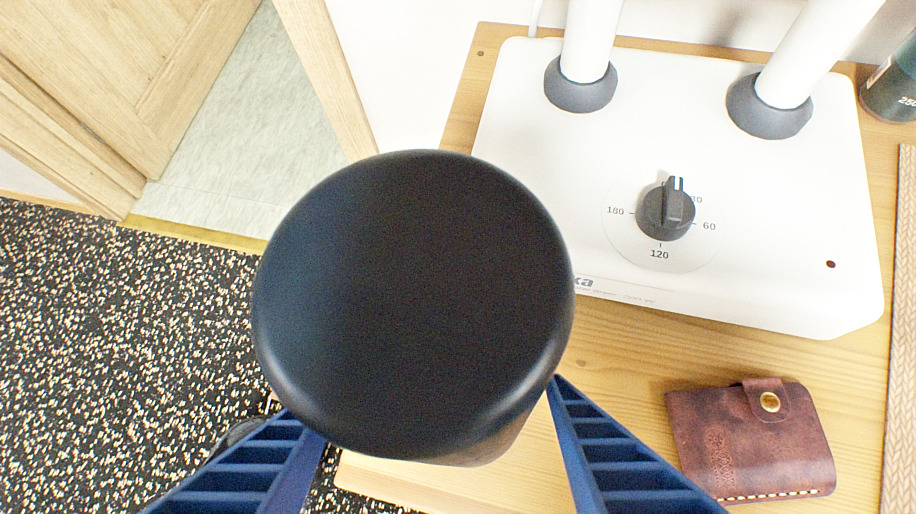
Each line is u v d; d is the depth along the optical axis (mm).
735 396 308
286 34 1839
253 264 1411
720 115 334
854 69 427
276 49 1807
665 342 335
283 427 131
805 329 301
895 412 301
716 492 289
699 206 304
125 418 1241
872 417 303
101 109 1322
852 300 271
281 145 1599
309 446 126
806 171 309
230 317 1343
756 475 289
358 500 1114
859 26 250
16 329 1380
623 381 326
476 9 508
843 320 278
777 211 298
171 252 1452
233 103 1702
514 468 308
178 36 1558
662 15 462
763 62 439
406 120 711
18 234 1530
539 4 347
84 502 1158
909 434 294
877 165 383
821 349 324
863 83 419
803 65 277
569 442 122
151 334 1339
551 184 320
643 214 291
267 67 1768
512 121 346
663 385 323
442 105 661
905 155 381
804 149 316
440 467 312
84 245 1490
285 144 1600
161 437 1213
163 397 1258
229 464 113
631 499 99
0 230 1544
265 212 1487
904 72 363
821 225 292
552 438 314
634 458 120
